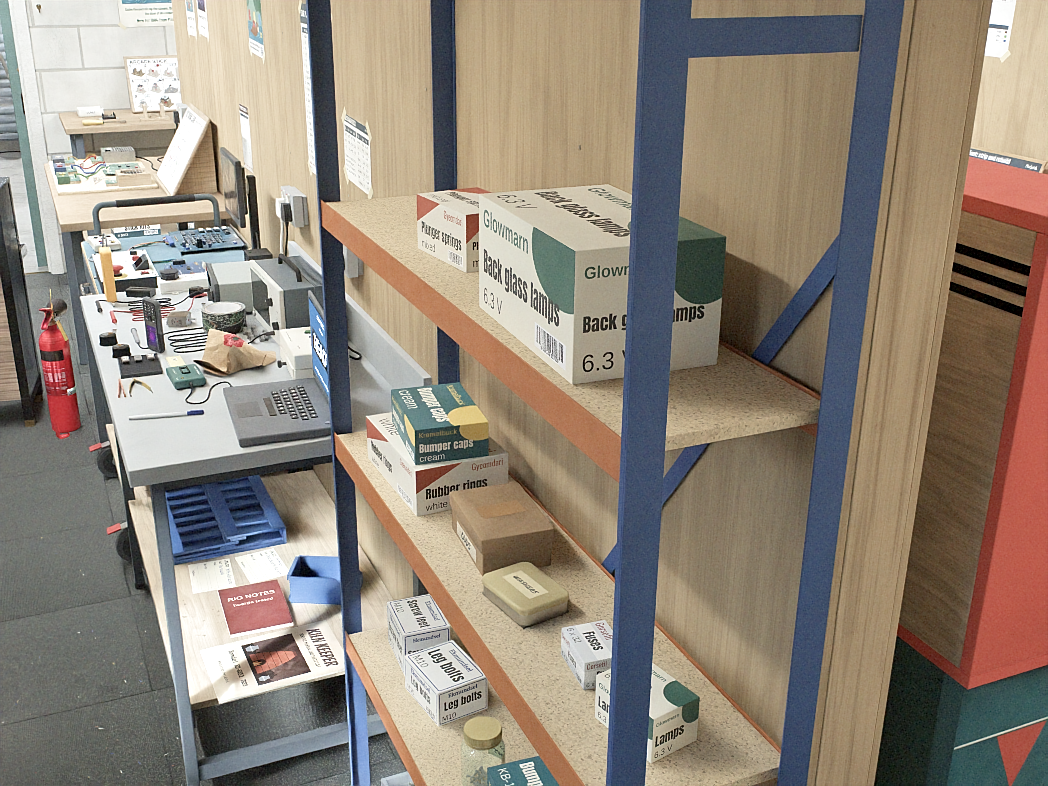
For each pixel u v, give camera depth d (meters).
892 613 1.244
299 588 2.813
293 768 2.715
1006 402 1.227
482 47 1.840
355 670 2.315
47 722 2.864
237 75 3.786
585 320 1.148
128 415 2.385
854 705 1.269
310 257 3.175
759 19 0.929
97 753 2.758
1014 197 1.225
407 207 1.917
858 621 1.224
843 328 1.074
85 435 4.490
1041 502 1.279
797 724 1.242
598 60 1.490
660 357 1.001
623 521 1.048
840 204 1.090
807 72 1.107
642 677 1.124
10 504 3.947
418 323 2.359
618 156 1.477
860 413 1.122
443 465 1.803
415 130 2.203
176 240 3.831
